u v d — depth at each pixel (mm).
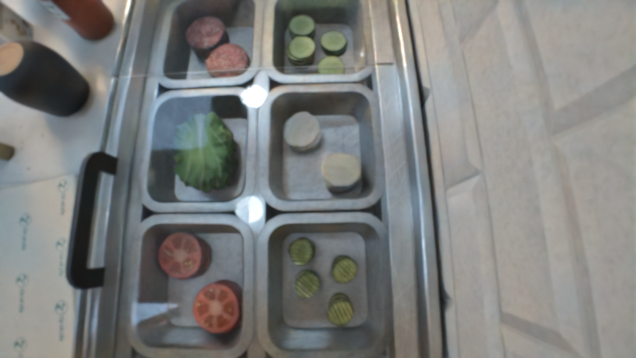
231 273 407
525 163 165
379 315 346
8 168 359
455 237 260
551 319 142
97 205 334
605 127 115
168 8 444
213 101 416
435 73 297
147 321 353
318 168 442
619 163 107
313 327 388
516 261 173
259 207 371
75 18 358
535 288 155
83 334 299
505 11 178
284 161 444
